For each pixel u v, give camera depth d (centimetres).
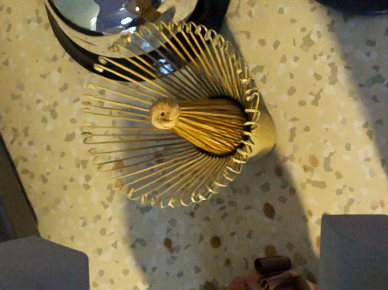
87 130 43.5
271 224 40.7
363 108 39.8
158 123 31.3
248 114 36.4
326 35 40.5
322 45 40.5
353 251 15.7
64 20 40.0
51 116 44.1
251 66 41.4
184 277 41.7
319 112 40.4
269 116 41.0
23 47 44.7
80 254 15.4
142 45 40.6
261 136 38.7
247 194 41.1
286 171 40.6
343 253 16.0
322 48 40.5
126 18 39.0
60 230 43.6
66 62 44.0
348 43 40.2
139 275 42.4
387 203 39.3
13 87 44.8
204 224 41.6
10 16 45.0
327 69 40.4
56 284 13.7
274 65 41.1
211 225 41.5
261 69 41.2
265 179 40.9
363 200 39.6
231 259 41.1
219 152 36.6
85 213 43.3
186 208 41.9
